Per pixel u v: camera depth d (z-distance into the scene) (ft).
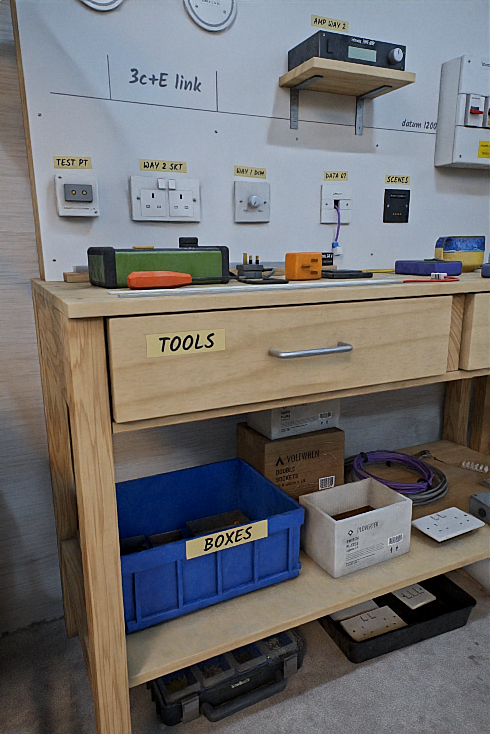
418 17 4.164
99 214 3.338
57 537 4.091
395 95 4.219
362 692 3.662
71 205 3.252
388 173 4.344
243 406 2.533
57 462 3.855
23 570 4.170
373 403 5.396
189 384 2.321
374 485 3.903
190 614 3.090
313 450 4.118
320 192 4.106
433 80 4.346
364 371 2.738
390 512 3.522
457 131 4.266
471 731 3.381
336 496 3.798
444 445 5.632
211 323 2.307
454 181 4.662
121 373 2.178
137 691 3.689
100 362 2.174
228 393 2.416
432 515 3.986
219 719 3.378
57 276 3.400
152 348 2.212
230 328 2.352
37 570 4.219
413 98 4.299
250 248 3.946
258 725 3.422
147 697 3.639
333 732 3.371
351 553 3.417
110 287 2.693
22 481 4.024
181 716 3.422
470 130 4.312
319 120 3.976
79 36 3.184
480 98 4.259
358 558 3.467
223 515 3.980
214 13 3.464
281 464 4.018
